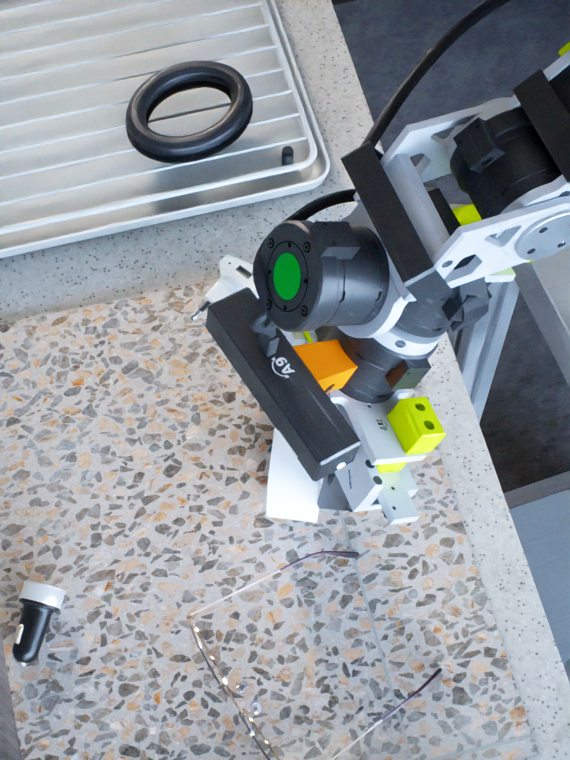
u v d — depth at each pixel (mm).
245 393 1014
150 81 1093
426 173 757
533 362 2054
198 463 988
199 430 1000
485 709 905
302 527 965
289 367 790
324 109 1141
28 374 1022
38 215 1088
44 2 1157
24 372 1023
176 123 1130
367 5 2382
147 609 938
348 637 928
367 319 751
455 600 940
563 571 1640
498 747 893
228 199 1078
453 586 944
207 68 1099
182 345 1033
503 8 2377
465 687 912
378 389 831
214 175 1106
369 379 823
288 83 1117
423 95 2290
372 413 837
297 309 729
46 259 1074
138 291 1060
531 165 703
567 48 701
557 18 2366
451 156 740
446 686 912
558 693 914
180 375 1021
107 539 961
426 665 919
